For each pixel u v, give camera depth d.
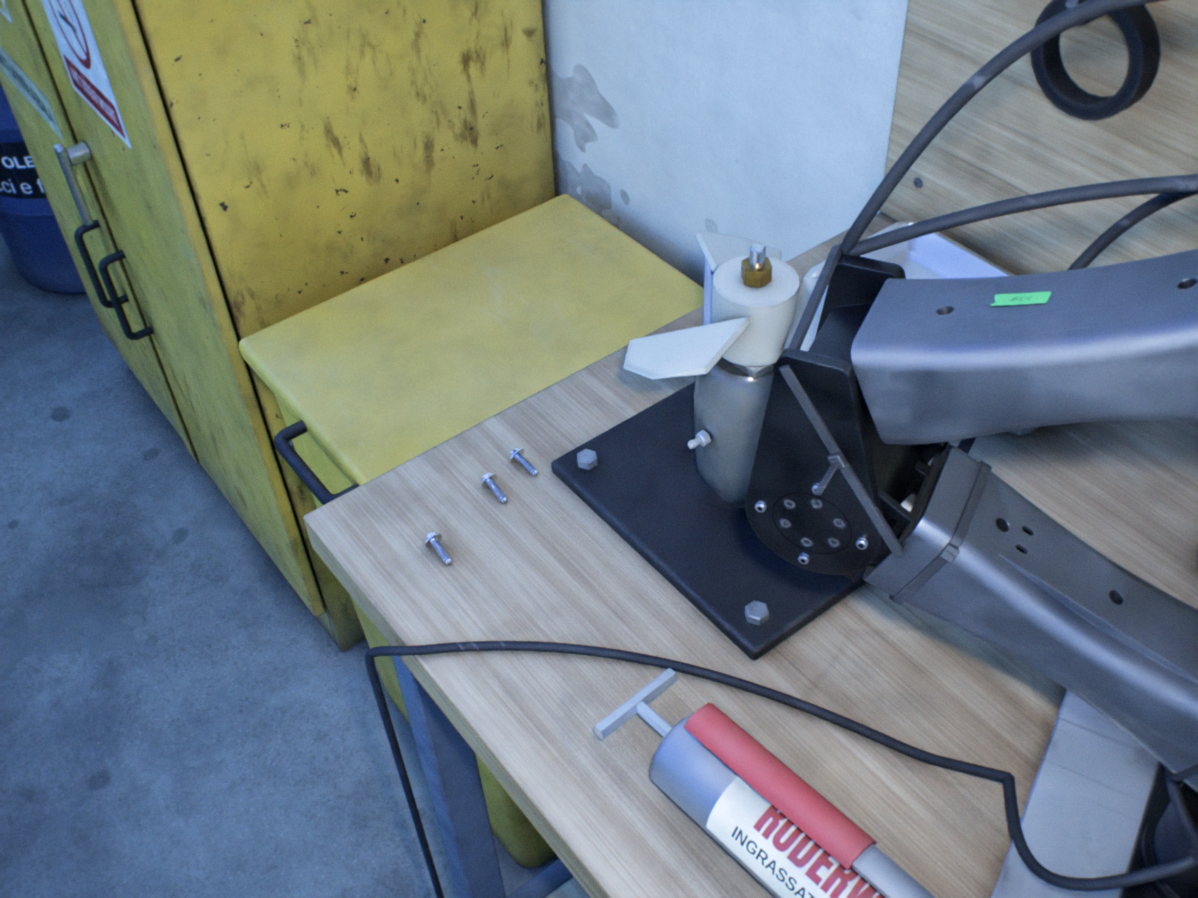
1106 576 0.534
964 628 0.544
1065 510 0.834
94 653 1.899
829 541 0.540
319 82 1.310
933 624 0.770
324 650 1.885
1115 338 0.418
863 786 0.690
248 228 1.356
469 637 0.779
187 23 1.183
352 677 1.846
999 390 0.451
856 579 0.784
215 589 1.984
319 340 1.342
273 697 1.825
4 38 1.723
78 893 1.608
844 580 0.784
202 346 1.542
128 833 1.670
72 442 2.257
